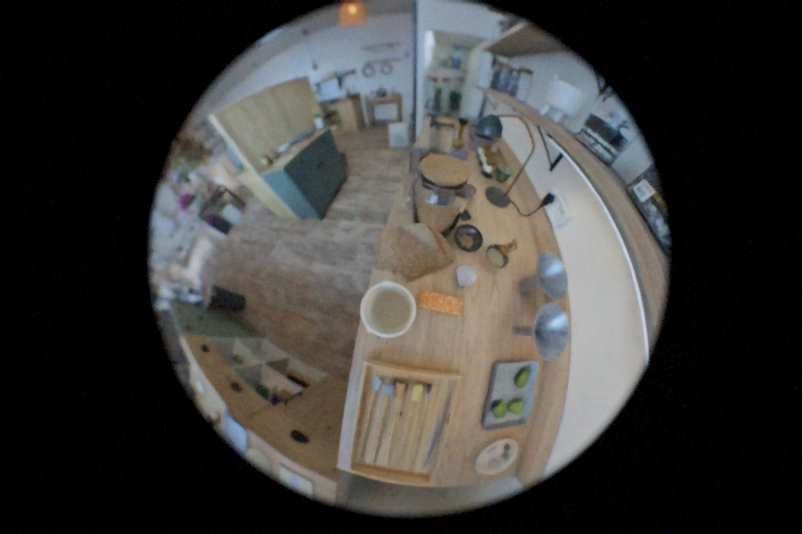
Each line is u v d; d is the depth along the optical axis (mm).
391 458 173
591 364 137
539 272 316
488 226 468
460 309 345
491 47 297
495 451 155
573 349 203
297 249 1474
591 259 212
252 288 1251
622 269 124
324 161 1362
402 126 2029
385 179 1927
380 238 442
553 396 183
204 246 1575
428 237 379
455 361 302
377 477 126
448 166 280
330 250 1462
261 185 1054
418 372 274
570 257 286
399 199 519
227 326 770
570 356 200
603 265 175
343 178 1840
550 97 154
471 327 337
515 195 546
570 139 128
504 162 672
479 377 279
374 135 2704
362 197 1780
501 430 197
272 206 1427
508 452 151
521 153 530
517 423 187
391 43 1175
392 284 279
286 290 1265
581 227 248
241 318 1076
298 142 1072
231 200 2168
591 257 212
